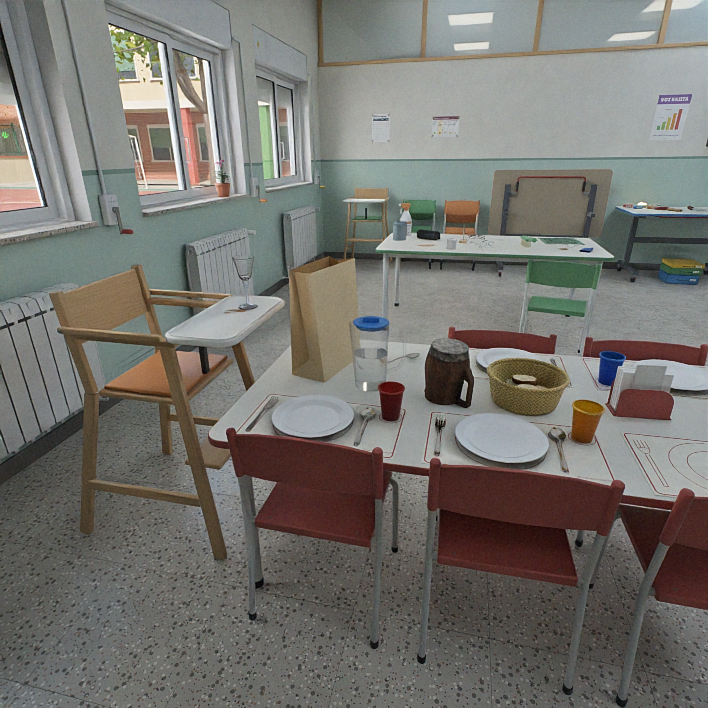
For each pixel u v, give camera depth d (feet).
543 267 9.353
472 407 4.574
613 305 13.994
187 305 5.813
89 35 7.493
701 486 3.470
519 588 4.961
